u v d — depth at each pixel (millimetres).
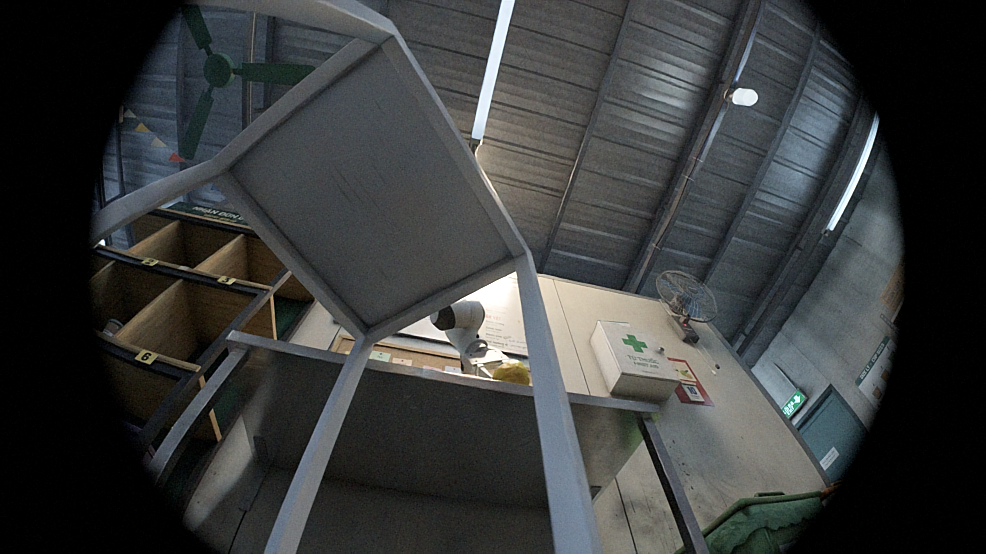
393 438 855
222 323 1148
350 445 868
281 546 341
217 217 1386
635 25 2195
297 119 506
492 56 2037
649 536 1007
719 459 1339
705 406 1614
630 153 2617
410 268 629
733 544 681
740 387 1810
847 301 2724
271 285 1114
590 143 2585
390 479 943
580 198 2759
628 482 1171
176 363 758
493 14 2195
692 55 2288
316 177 548
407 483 953
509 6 1910
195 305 1111
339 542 811
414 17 2199
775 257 3023
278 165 537
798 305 3240
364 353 641
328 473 932
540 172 2686
